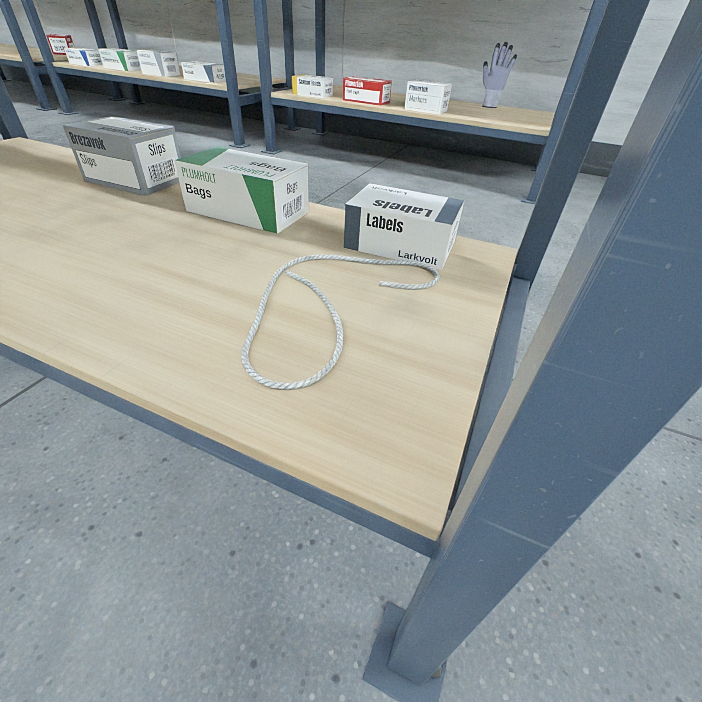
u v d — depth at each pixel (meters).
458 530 0.198
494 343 0.517
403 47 2.005
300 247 0.602
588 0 1.642
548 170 0.545
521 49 1.821
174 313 0.453
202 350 0.407
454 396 0.376
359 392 0.373
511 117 1.649
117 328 0.427
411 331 0.452
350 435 0.334
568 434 0.133
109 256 0.547
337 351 0.408
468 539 0.199
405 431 0.340
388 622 0.445
